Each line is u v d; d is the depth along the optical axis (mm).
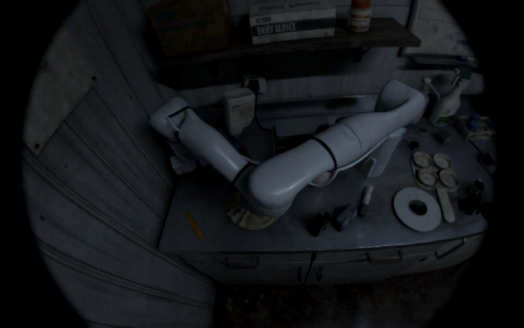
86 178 432
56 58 342
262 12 534
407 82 817
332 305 1194
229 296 1300
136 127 619
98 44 465
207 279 1082
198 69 813
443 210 590
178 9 504
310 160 386
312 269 847
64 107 372
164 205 749
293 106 922
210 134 448
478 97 813
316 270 863
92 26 439
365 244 579
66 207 374
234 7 642
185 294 837
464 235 537
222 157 445
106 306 434
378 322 1091
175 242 653
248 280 1087
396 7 607
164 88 789
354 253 663
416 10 592
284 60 778
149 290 603
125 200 554
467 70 632
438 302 1074
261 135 916
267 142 884
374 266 824
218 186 772
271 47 553
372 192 679
